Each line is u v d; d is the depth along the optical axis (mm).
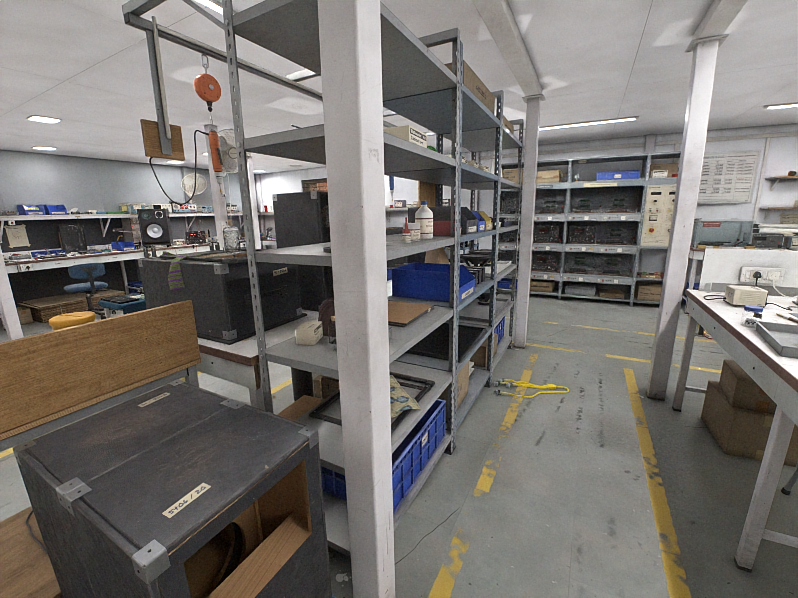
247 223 1125
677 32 1979
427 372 1837
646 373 2784
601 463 1796
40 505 780
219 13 1736
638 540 1358
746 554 1203
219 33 1930
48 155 5041
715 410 1979
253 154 5733
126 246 5677
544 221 5518
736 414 1769
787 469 1692
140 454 777
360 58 707
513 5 1727
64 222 5286
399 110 1871
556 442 1976
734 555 1274
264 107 3291
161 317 1149
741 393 1778
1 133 3790
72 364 946
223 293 1331
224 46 2082
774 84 2776
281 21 980
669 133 4626
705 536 1359
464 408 2131
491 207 5944
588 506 1532
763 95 3053
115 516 610
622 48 2190
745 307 1433
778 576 1185
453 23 1892
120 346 1049
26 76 2354
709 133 4429
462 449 1939
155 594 537
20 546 1131
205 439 830
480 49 2205
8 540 1152
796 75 2575
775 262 1908
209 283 1357
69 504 647
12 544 1137
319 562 920
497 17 1702
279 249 1228
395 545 1374
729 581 1181
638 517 1464
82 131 3888
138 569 530
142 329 1100
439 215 1925
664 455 1837
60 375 925
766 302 1684
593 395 2473
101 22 1759
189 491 669
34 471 735
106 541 582
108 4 1612
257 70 1697
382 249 853
